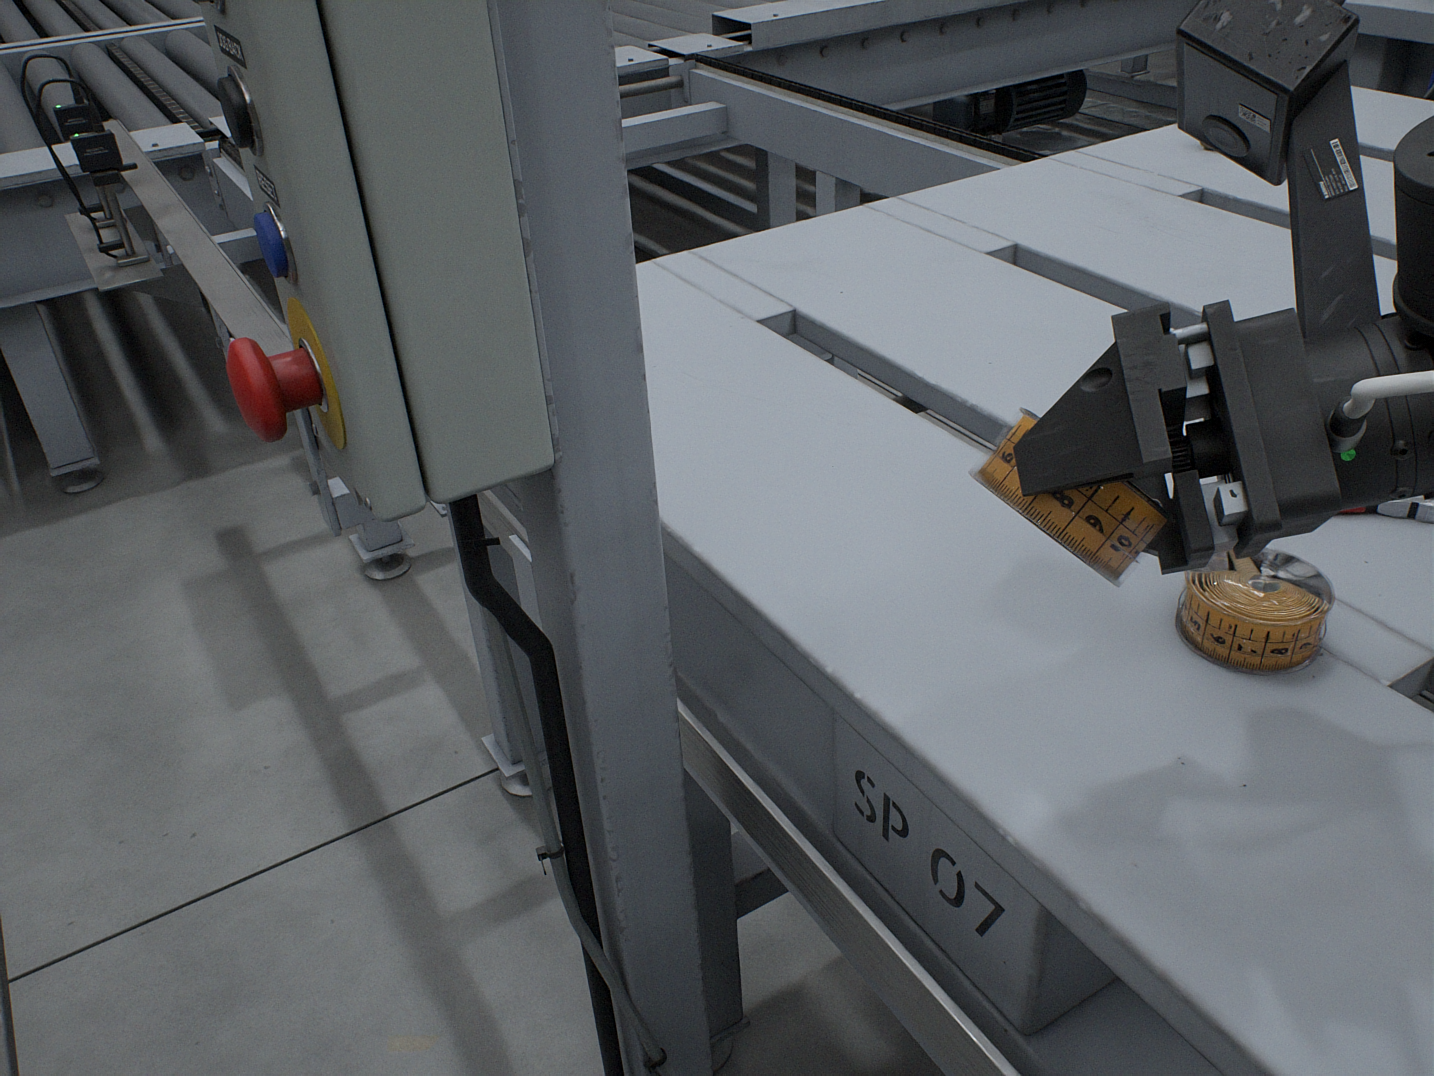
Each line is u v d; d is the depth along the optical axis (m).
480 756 1.646
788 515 0.671
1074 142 3.531
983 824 0.479
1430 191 0.316
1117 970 0.433
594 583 0.541
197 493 2.304
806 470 0.712
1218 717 0.516
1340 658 0.544
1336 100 0.386
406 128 0.386
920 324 0.883
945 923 0.561
